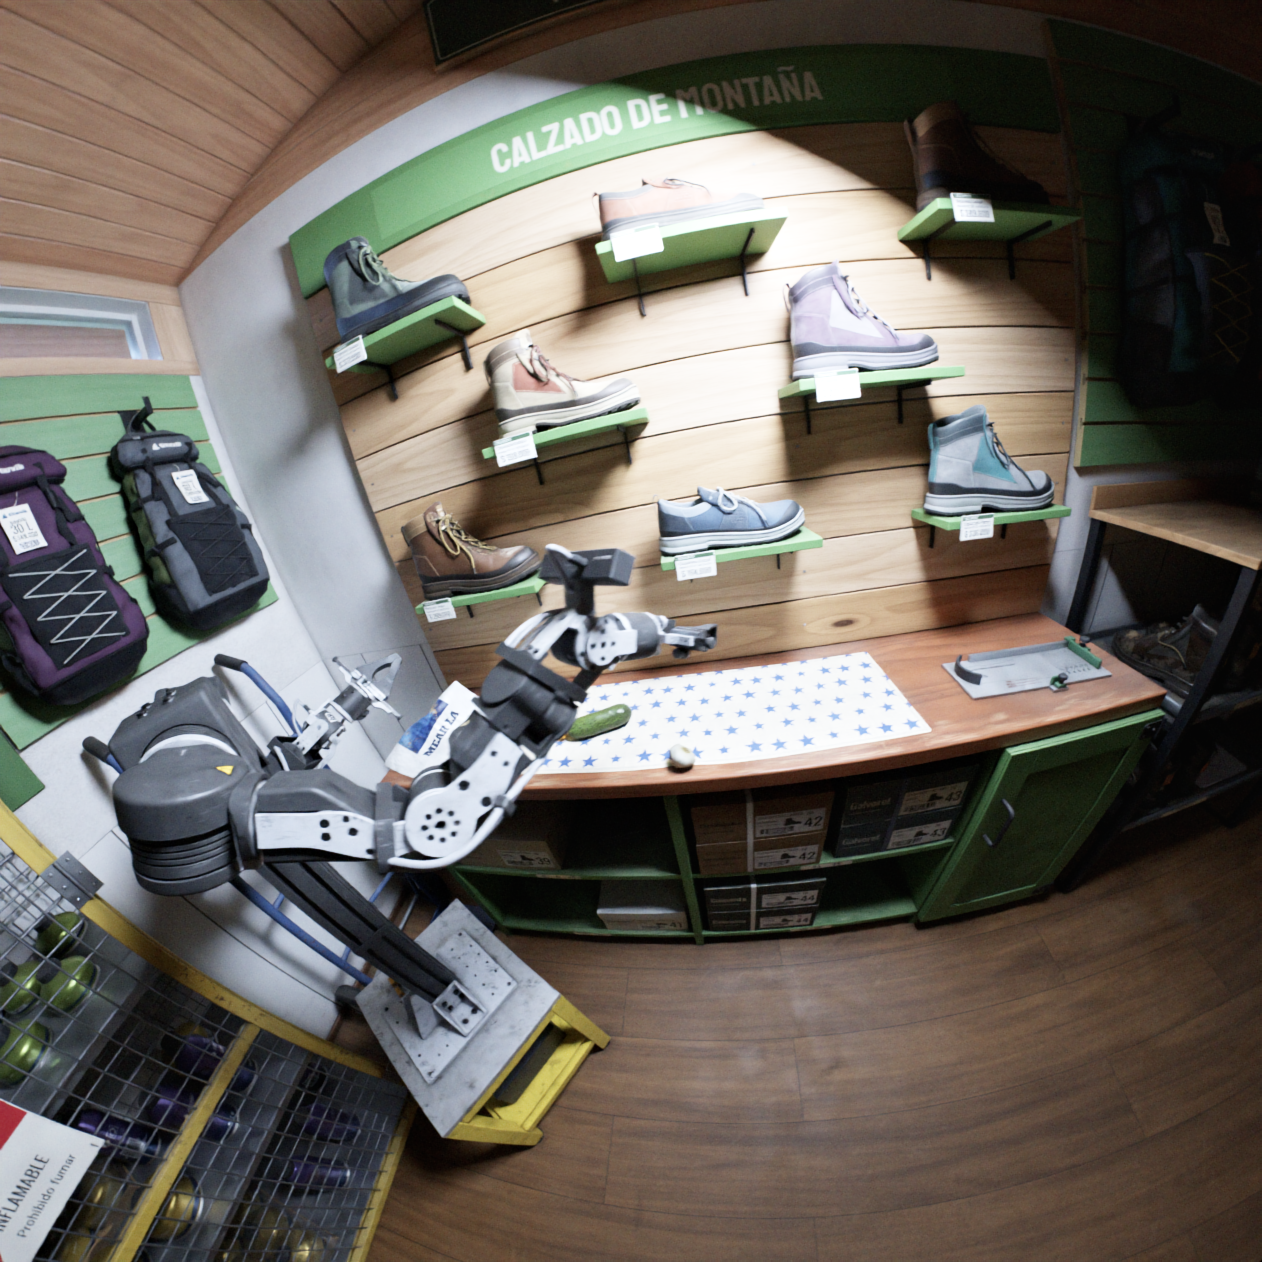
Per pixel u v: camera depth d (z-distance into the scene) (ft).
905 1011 2.197
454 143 1.616
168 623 2.255
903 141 1.338
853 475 2.345
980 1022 1.894
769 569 2.724
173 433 2.095
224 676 2.719
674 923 3.113
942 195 1.273
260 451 2.798
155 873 0.591
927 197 1.325
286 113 1.426
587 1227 1.362
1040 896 2.487
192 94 0.935
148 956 0.999
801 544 2.191
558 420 2.108
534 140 1.600
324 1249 0.875
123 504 1.932
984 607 2.595
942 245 1.591
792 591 2.775
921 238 1.582
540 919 3.518
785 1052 2.224
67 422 1.489
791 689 2.568
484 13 1.176
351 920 1.434
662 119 1.487
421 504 2.811
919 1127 1.470
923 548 2.481
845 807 2.170
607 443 2.472
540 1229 1.357
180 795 0.641
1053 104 0.936
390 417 2.523
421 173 1.712
